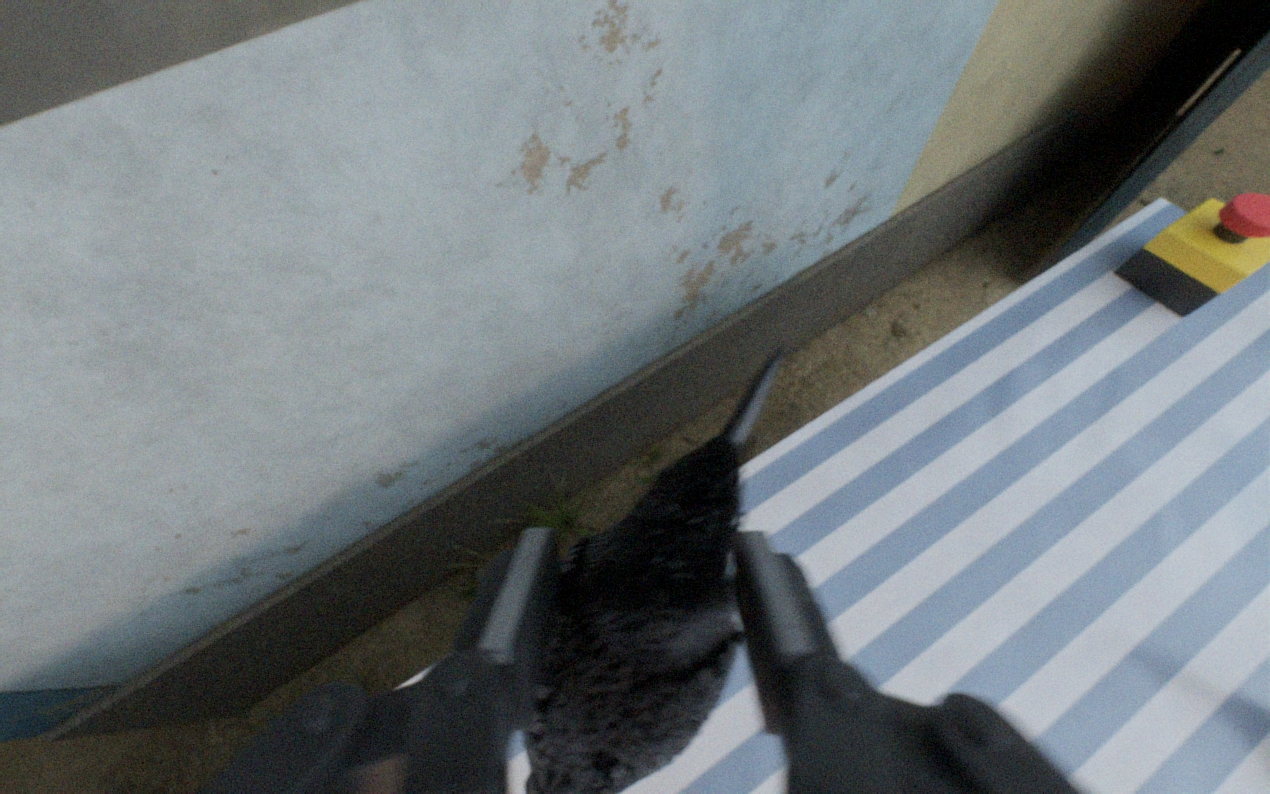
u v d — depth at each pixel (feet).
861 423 1.297
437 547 2.994
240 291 1.286
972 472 1.215
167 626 2.146
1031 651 1.024
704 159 1.913
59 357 1.162
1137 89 4.245
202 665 2.450
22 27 0.790
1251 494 1.146
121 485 1.507
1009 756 0.206
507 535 3.507
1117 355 1.344
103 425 1.340
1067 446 1.231
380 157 1.241
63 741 3.150
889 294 4.411
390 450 2.130
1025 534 1.137
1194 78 5.005
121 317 1.174
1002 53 2.611
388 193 1.318
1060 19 2.697
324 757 0.207
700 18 1.462
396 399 1.918
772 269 2.934
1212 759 0.922
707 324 2.979
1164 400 1.272
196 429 1.512
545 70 1.316
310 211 1.240
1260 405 1.249
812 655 0.262
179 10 0.871
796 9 1.637
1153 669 0.995
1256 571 1.068
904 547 1.140
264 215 1.188
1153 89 4.523
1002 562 1.111
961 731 0.217
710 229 2.276
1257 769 0.911
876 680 1.018
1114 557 1.101
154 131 0.970
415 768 0.203
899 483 1.213
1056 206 4.804
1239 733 0.938
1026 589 1.081
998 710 0.226
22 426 1.226
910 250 3.951
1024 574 1.096
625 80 1.471
